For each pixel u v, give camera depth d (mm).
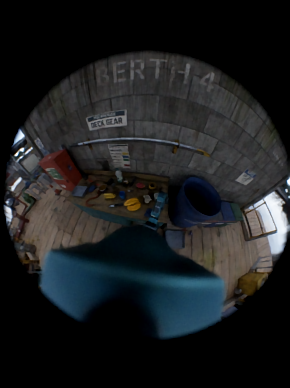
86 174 1048
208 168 822
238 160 578
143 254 64
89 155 882
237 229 1463
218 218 1002
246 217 2070
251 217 2027
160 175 1084
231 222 1135
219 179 910
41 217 1212
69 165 814
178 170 958
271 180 463
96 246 72
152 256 64
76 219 1456
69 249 50
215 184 1010
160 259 63
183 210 820
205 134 517
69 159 796
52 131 452
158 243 87
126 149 800
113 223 1535
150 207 879
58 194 1758
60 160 649
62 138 590
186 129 534
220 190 1091
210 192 906
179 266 57
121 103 395
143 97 355
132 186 1037
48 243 913
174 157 815
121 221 1168
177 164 886
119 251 62
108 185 1026
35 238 800
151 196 965
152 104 402
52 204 1548
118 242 75
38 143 500
